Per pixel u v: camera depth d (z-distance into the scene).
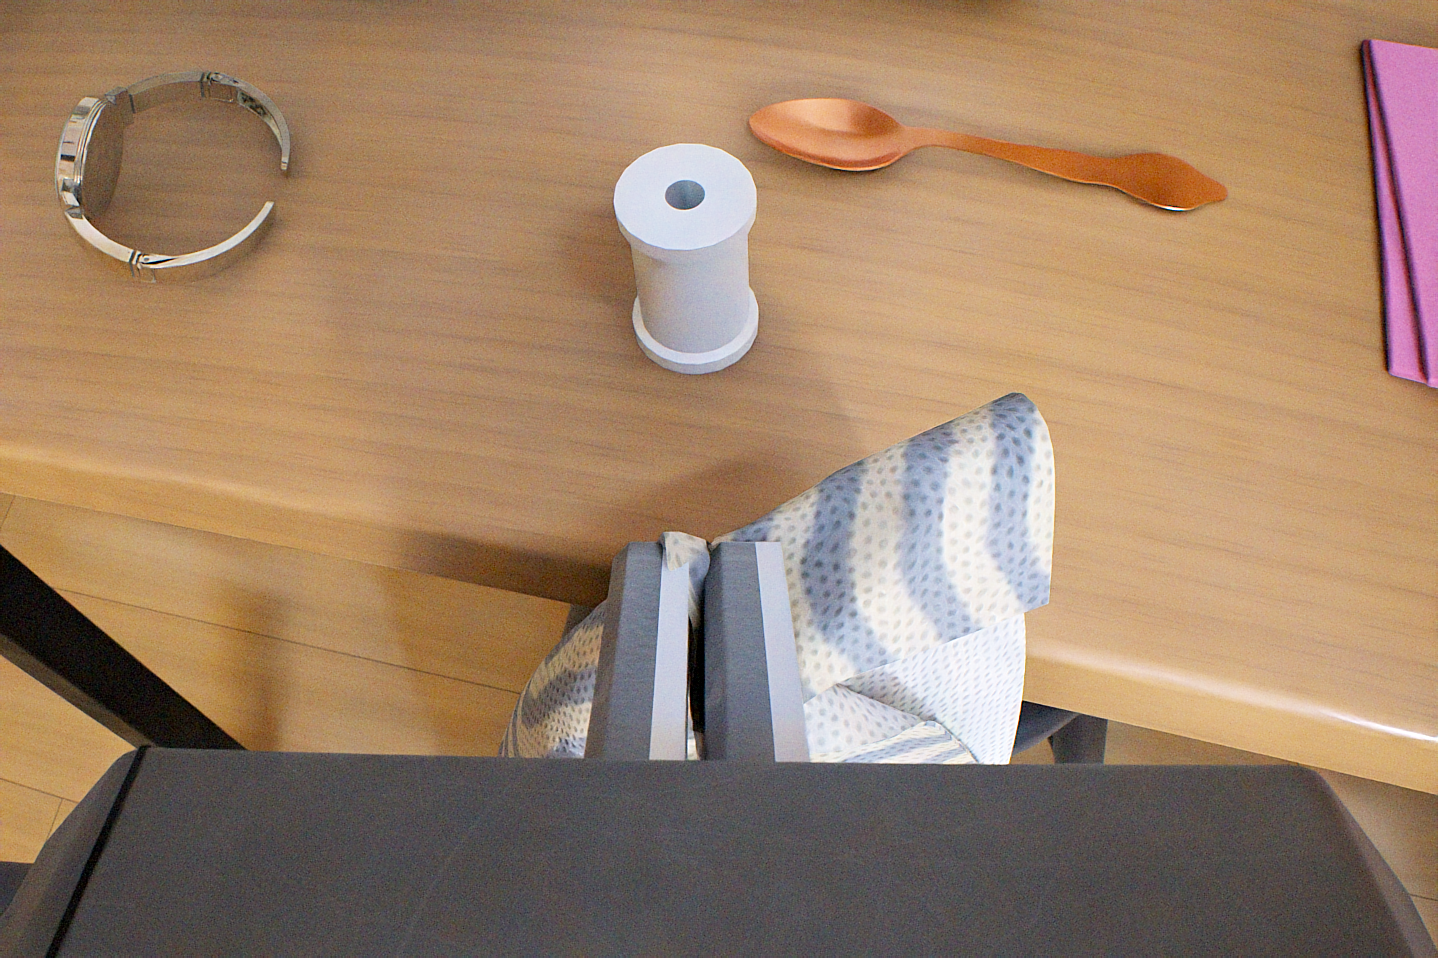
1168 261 0.256
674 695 0.117
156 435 0.295
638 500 0.263
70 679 0.732
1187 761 0.910
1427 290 0.234
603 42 0.312
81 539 1.198
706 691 0.121
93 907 0.083
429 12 0.330
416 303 0.293
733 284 0.248
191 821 0.089
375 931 0.079
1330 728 0.219
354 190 0.310
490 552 0.272
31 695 1.149
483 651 1.068
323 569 1.129
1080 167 0.266
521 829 0.085
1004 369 0.256
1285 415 0.238
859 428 0.258
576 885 0.081
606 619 0.135
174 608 1.148
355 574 1.120
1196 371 0.246
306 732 1.076
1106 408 0.248
